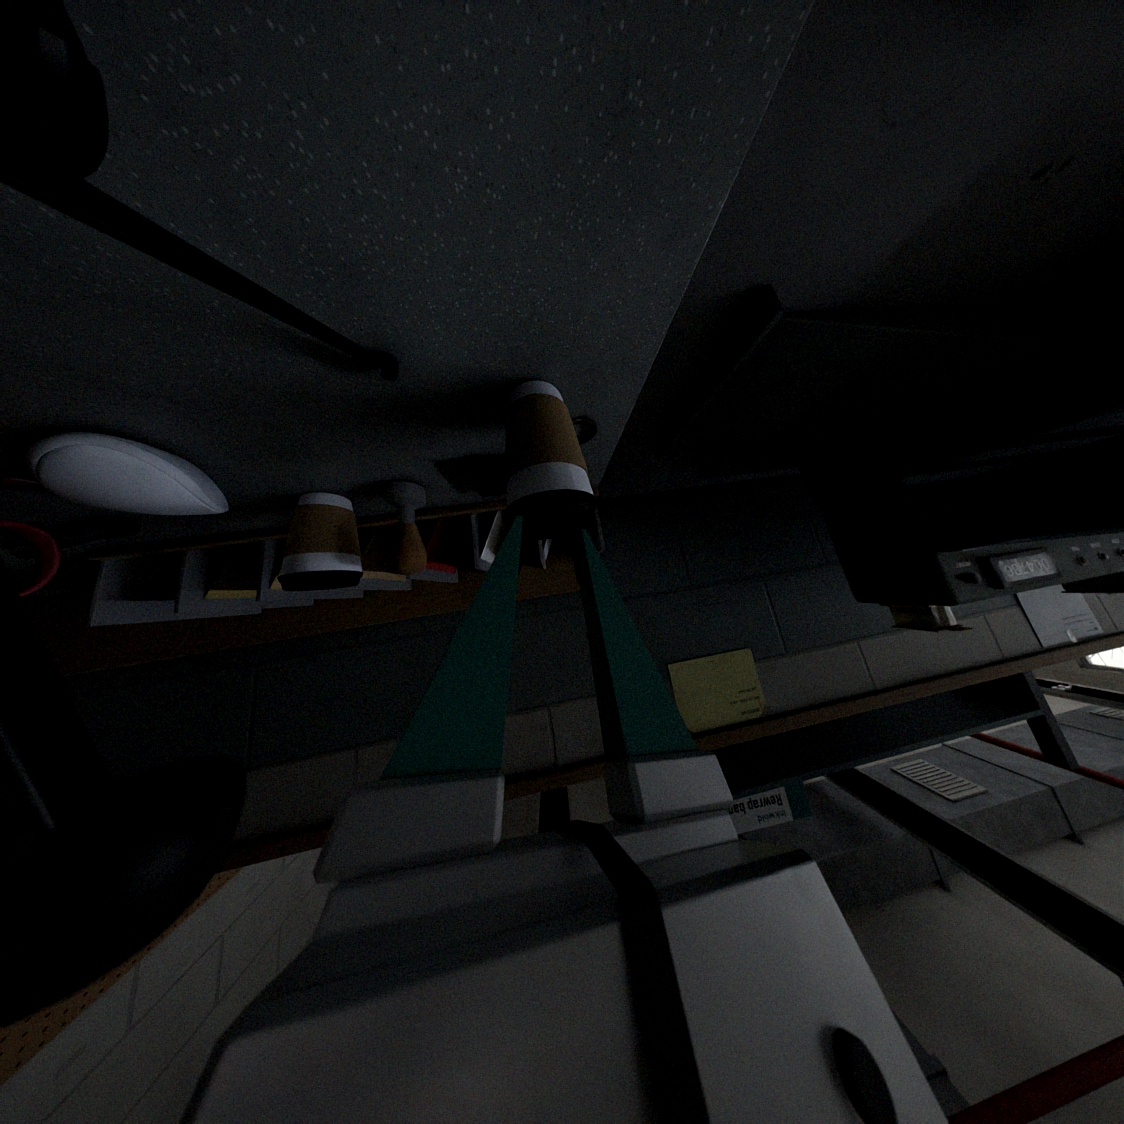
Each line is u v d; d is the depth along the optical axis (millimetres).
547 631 549
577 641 549
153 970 724
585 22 64
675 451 423
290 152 75
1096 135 138
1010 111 125
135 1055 678
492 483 285
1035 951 1327
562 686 527
